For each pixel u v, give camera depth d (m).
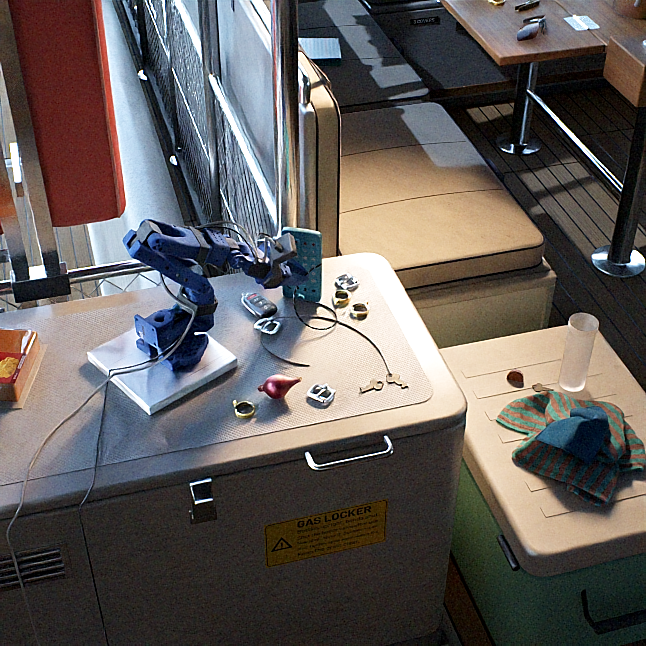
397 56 2.909
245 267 1.639
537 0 2.492
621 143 3.474
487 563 1.954
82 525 1.507
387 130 2.577
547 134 3.516
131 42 4.052
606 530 1.774
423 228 2.258
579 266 2.953
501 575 1.887
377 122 2.613
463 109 3.646
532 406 1.975
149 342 1.646
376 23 3.084
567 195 3.231
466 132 3.524
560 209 3.172
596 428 1.847
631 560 1.806
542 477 1.865
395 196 2.349
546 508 1.809
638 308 2.810
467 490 1.983
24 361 1.648
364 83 2.772
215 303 1.667
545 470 1.863
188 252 1.576
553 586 1.789
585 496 1.820
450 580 2.138
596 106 3.668
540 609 1.830
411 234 2.243
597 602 1.869
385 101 2.721
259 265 1.634
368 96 2.729
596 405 1.949
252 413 1.606
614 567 1.806
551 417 1.919
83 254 4.276
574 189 3.257
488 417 1.978
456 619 2.066
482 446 1.923
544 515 1.798
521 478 1.864
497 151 3.430
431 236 2.239
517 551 1.780
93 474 1.516
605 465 1.855
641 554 1.811
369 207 2.320
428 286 2.213
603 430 1.852
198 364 1.674
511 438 1.936
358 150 2.502
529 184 3.278
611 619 1.858
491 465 1.887
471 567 2.061
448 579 2.139
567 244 3.034
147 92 3.738
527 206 3.184
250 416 1.606
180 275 1.595
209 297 1.652
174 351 1.673
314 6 3.159
